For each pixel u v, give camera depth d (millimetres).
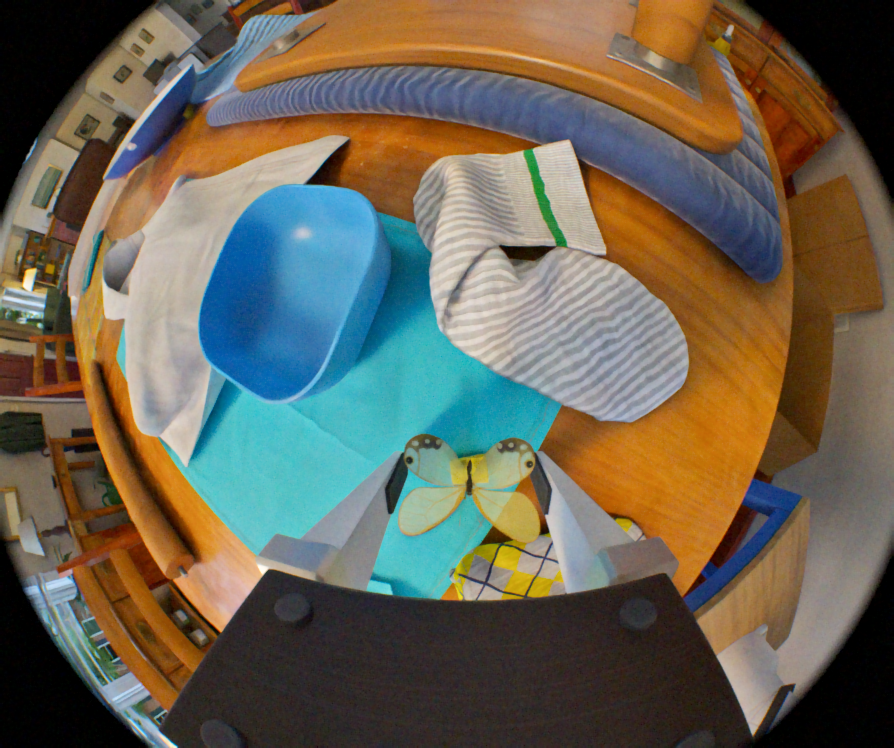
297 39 122
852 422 242
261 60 129
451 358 143
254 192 168
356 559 69
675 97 75
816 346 411
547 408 135
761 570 153
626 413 125
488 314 118
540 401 136
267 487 157
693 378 124
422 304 146
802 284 390
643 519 125
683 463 122
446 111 133
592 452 131
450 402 142
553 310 130
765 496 227
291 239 149
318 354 147
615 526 66
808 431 392
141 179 258
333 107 150
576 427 133
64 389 330
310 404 153
